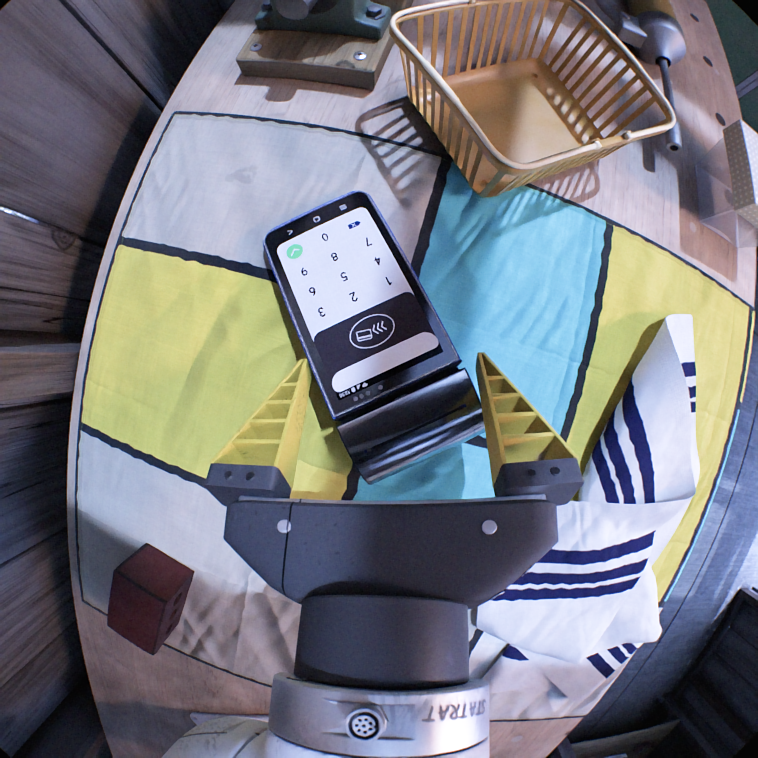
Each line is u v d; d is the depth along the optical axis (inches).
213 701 10.64
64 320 12.09
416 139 9.32
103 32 7.09
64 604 13.57
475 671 10.25
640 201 9.25
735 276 9.27
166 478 9.98
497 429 6.32
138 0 7.38
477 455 9.78
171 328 9.73
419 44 7.10
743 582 45.60
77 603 10.52
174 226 9.55
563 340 9.55
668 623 46.18
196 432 9.86
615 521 8.99
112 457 10.01
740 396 9.42
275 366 9.74
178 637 10.40
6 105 5.36
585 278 9.43
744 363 9.34
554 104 8.98
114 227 9.61
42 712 9.55
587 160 8.45
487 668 10.24
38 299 10.27
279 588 4.72
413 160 9.32
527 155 9.10
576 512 9.32
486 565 4.56
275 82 9.25
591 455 9.37
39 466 11.90
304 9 6.29
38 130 7.13
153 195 9.50
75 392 9.95
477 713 2.98
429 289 9.55
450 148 9.09
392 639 3.53
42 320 10.78
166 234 9.57
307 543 5.07
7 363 6.94
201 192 9.48
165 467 9.96
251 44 8.20
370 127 9.32
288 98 9.29
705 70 8.58
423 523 5.12
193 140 9.37
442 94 6.29
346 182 9.39
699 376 9.51
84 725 10.95
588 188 9.28
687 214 9.20
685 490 8.71
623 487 8.81
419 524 5.12
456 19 8.94
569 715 10.42
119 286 9.69
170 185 9.48
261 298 9.64
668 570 9.91
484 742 2.84
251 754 2.91
